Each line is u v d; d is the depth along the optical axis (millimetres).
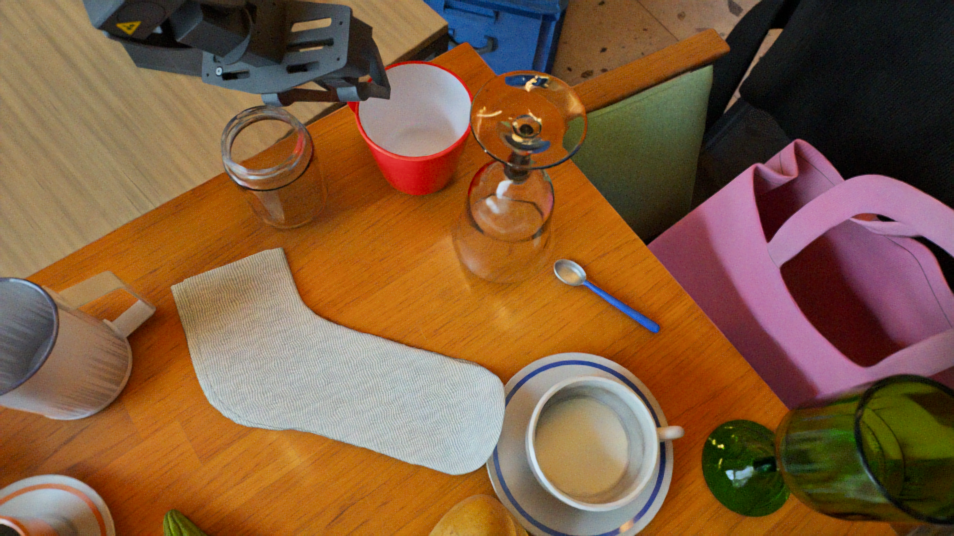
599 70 1570
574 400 477
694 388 513
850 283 660
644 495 465
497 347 516
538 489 467
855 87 757
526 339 520
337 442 479
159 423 476
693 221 674
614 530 453
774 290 560
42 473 457
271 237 541
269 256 528
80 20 762
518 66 1411
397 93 542
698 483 485
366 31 419
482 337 519
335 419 480
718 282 638
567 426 469
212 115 722
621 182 738
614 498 430
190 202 549
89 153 693
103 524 435
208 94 733
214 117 721
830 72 780
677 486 483
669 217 851
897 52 708
